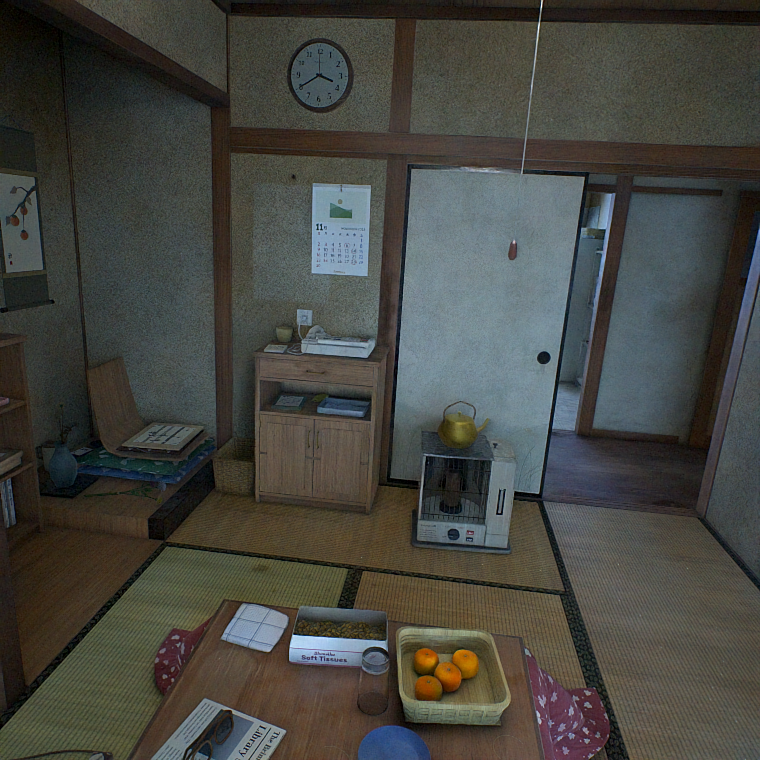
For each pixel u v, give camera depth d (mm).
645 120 2669
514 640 1462
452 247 2936
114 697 1736
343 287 3050
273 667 1327
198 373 3284
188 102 2910
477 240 2911
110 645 1943
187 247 3103
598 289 4063
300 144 2867
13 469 2407
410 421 3205
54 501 2672
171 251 3120
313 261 3032
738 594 2436
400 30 2692
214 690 1253
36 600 2137
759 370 2709
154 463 2914
